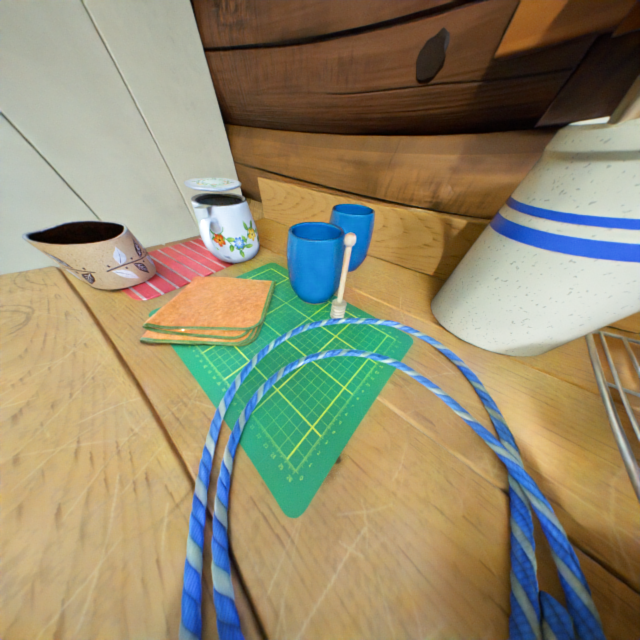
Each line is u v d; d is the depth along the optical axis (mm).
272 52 349
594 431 165
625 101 120
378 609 103
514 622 101
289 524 120
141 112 399
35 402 171
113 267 253
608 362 195
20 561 116
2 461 145
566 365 208
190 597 101
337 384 180
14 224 363
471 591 109
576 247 141
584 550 125
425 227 296
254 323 224
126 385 180
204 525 120
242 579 109
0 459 146
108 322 235
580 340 232
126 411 164
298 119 382
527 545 115
